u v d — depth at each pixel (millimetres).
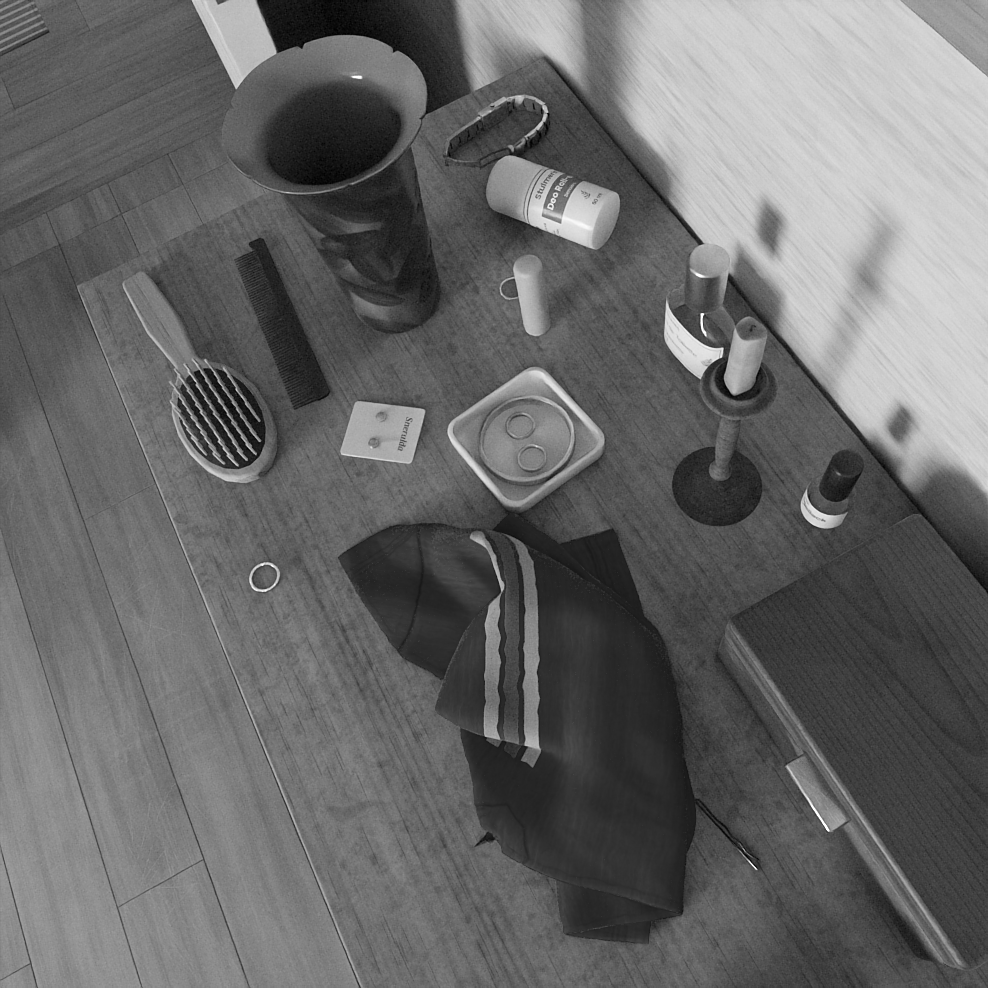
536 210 682
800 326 619
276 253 738
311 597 616
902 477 596
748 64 519
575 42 724
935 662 477
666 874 507
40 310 1787
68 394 1698
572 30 718
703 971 500
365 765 567
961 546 571
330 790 563
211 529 645
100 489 1608
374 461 651
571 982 506
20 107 2027
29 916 1332
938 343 488
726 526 600
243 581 626
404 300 650
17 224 1887
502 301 693
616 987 502
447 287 704
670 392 644
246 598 621
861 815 453
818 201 524
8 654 1503
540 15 762
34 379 1722
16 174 1945
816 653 486
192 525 648
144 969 1285
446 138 765
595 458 621
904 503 591
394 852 544
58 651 1494
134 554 1548
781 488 606
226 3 749
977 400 482
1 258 1854
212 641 1468
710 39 542
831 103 468
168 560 1536
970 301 447
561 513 618
